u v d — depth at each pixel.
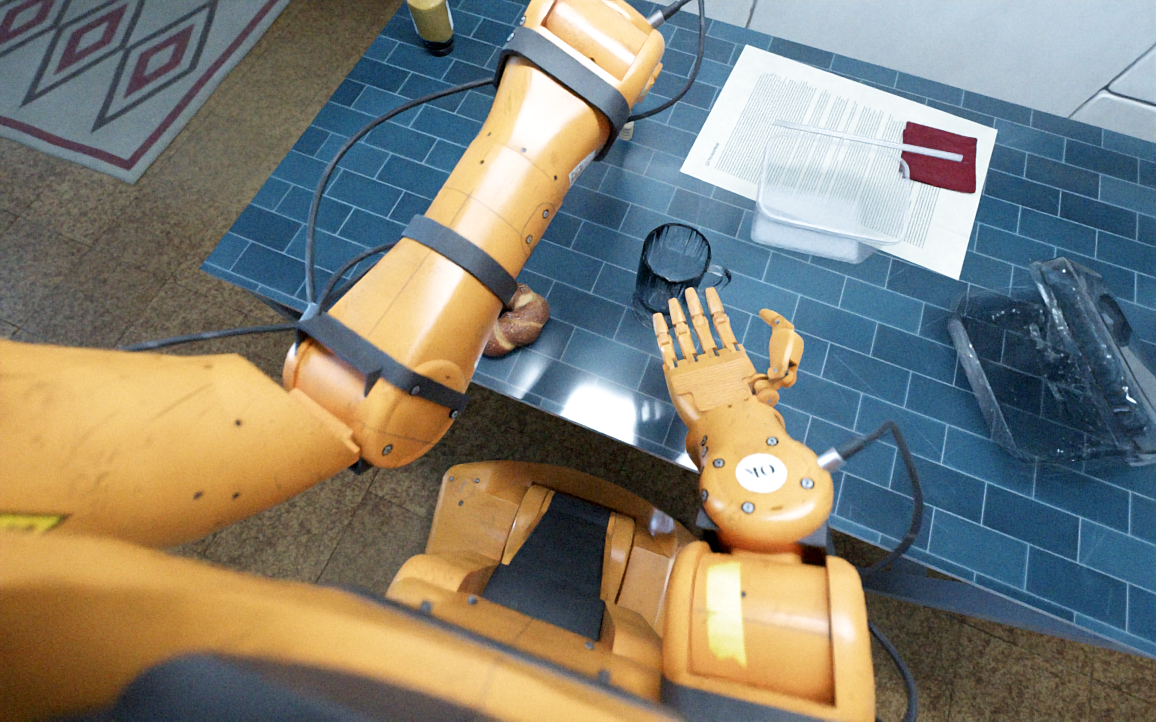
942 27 0.813
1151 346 0.634
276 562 1.212
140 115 1.692
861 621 0.225
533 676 0.138
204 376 0.226
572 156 0.351
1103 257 0.679
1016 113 0.767
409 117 0.763
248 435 0.229
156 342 0.280
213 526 0.230
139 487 0.189
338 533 1.235
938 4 0.788
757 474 0.291
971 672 1.134
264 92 1.736
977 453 0.587
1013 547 0.551
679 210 0.705
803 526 0.264
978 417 0.602
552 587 0.454
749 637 0.240
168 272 1.489
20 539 0.090
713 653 0.245
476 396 1.357
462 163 0.340
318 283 0.664
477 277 0.324
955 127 0.757
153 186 1.597
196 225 1.546
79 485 0.172
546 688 0.131
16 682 0.072
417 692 0.115
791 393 0.612
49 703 0.078
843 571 0.245
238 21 1.849
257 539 1.230
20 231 1.539
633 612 0.457
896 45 0.864
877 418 0.601
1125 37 0.733
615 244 0.685
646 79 0.351
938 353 0.630
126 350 0.273
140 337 1.417
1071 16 0.736
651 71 0.352
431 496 1.266
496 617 0.258
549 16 0.338
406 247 0.328
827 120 0.762
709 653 0.246
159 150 1.640
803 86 0.786
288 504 1.259
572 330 0.641
